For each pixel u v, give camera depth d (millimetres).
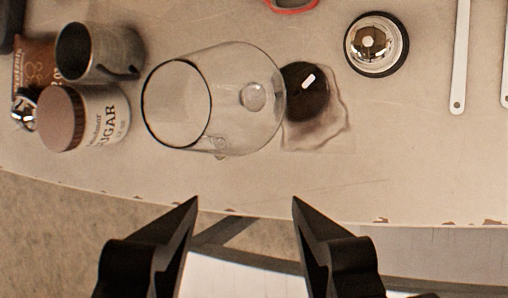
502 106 450
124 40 455
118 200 1431
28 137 501
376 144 458
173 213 154
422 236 1022
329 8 476
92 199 1443
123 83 491
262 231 1374
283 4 482
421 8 468
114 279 102
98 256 1418
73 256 1429
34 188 1476
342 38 472
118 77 416
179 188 472
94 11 506
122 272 104
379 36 423
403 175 452
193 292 444
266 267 447
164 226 141
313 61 472
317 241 154
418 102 458
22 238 1462
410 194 449
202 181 470
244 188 465
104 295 94
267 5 483
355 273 139
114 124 453
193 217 170
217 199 466
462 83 448
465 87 456
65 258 1432
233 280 442
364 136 459
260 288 438
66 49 420
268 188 463
